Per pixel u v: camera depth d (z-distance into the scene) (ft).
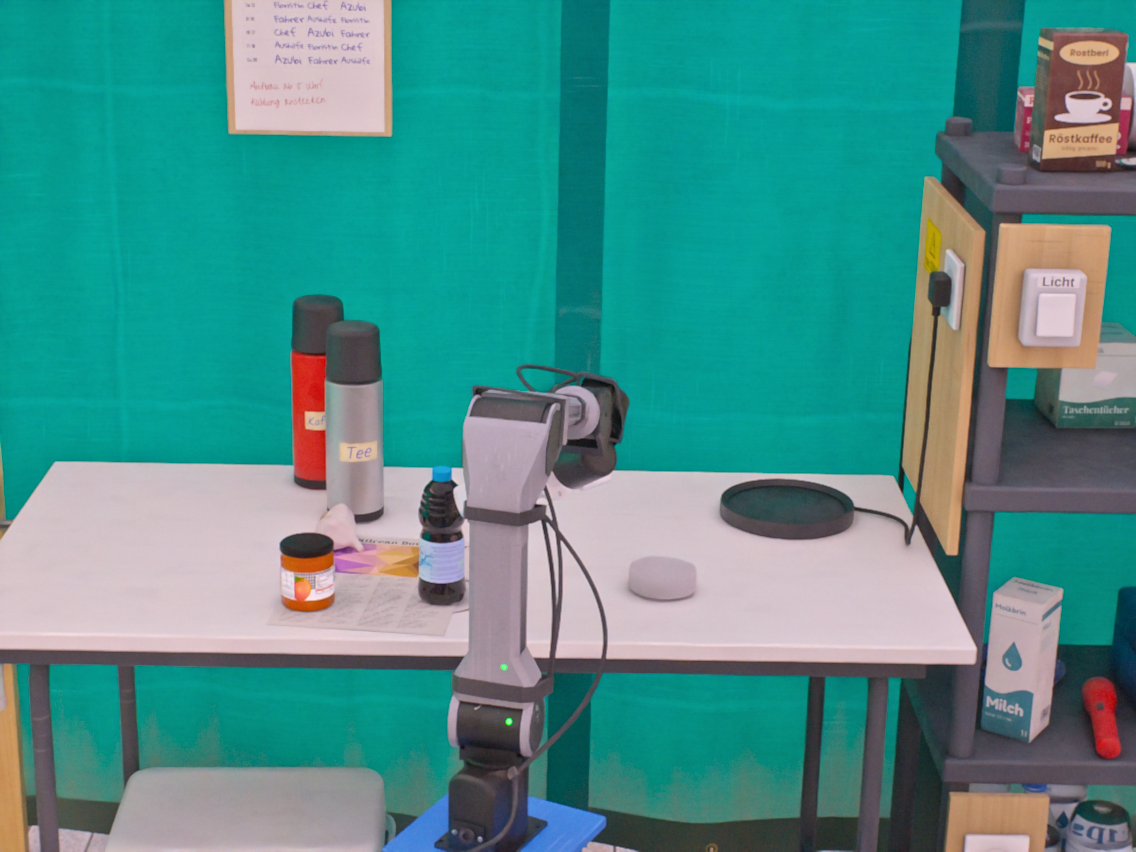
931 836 10.838
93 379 10.009
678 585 8.055
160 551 8.482
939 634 7.823
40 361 10.011
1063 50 8.008
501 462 6.158
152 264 9.850
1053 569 10.412
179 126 9.668
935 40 9.484
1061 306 7.846
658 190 9.758
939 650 7.710
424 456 10.110
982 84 9.536
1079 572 10.409
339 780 9.485
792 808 10.763
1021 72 9.534
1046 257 7.918
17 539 8.580
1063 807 9.568
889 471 10.152
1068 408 9.003
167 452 10.181
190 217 9.816
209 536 8.655
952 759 8.676
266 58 9.260
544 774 10.816
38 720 7.963
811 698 9.693
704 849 10.793
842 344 9.952
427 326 9.889
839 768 10.695
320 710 10.509
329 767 9.611
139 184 9.714
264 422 10.087
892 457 10.129
